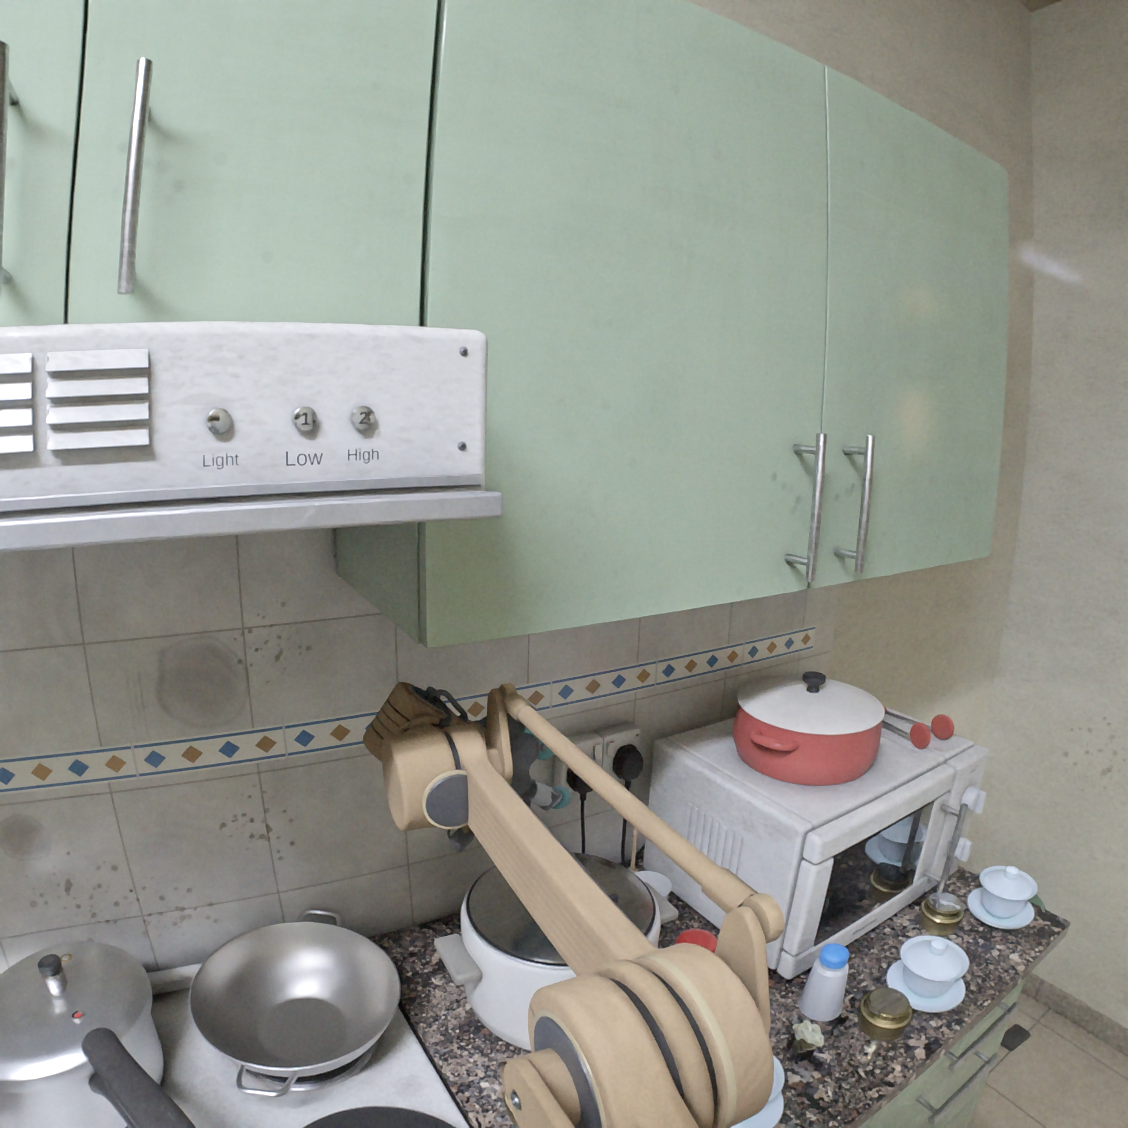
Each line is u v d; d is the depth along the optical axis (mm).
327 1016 812
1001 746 1896
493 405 618
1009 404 1706
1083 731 1672
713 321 723
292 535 861
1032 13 1555
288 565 865
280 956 870
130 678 782
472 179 569
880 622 1533
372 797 975
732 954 324
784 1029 828
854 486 884
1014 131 1574
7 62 346
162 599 790
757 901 323
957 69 1409
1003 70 1516
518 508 648
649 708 1206
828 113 763
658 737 1230
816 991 839
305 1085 700
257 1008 798
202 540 805
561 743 522
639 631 1165
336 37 484
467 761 574
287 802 911
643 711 1201
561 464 662
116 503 356
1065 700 1721
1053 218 1623
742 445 772
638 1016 278
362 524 395
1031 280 1699
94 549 739
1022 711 1838
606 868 936
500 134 572
